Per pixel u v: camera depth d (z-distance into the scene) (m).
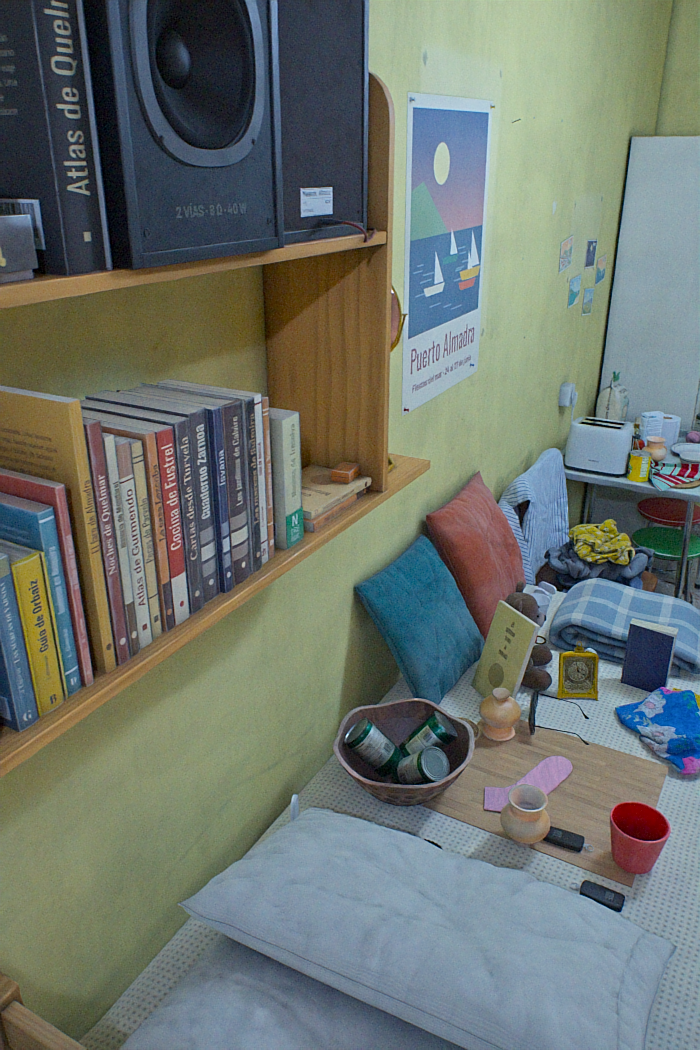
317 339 1.378
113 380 1.137
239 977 1.220
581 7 2.545
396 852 1.378
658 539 3.278
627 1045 1.063
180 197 0.833
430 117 1.805
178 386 1.111
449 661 2.032
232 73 0.878
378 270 1.279
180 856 1.529
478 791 1.746
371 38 1.536
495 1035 1.071
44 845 1.204
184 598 1.017
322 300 1.347
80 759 1.235
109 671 0.922
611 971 1.176
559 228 2.809
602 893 1.491
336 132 1.103
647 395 3.720
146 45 0.751
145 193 0.791
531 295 2.688
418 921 1.223
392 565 2.073
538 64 2.321
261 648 1.634
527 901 1.289
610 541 2.853
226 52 0.869
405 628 1.970
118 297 1.114
